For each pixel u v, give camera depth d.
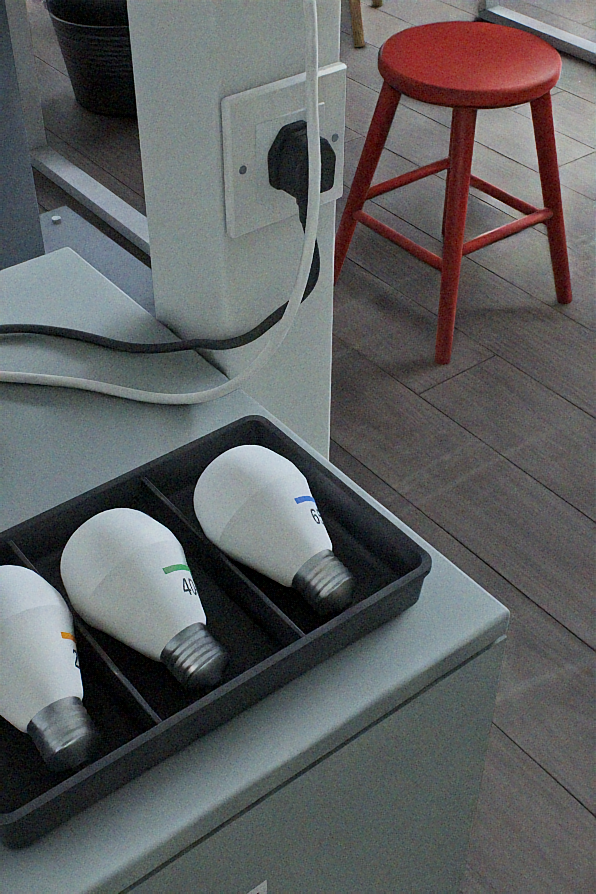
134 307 0.802
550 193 1.964
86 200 2.359
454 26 1.932
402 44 1.873
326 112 0.675
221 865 0.537
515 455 1.784
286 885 0.594
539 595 1.564
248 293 0.725
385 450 1.793
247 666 0.558
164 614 0.534
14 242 1.960
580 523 1.670
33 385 0.734
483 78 1.772
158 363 0.753
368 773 0.585
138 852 0.488
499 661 0.614
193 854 0.514
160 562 0.543
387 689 0.553
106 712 0.538
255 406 0.718
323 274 0.760
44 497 0.655
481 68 1.804
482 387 1.915
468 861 1.266
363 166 1.976
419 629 0.582
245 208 0.675
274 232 0.712
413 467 1.762
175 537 0.567
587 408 1.873
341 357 1.978
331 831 0.594
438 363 1.960
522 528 1.662
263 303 0.739
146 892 0.506
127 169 2.502
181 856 0.509
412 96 1.778
